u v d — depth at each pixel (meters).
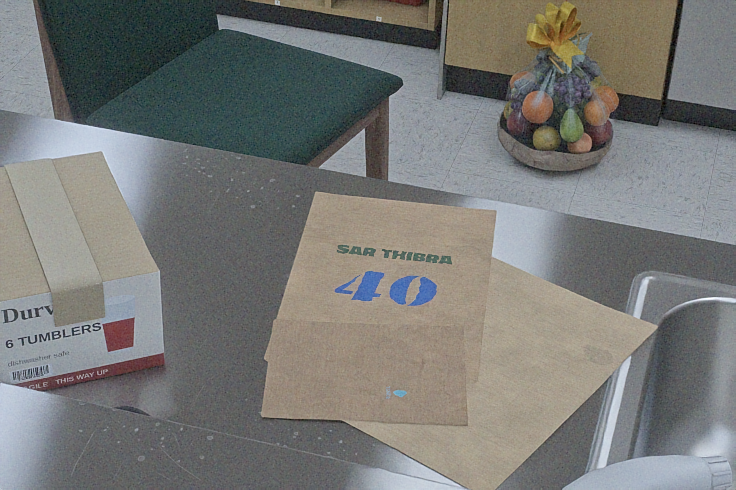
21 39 4.043
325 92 2.800
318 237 1.659
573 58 3.444
